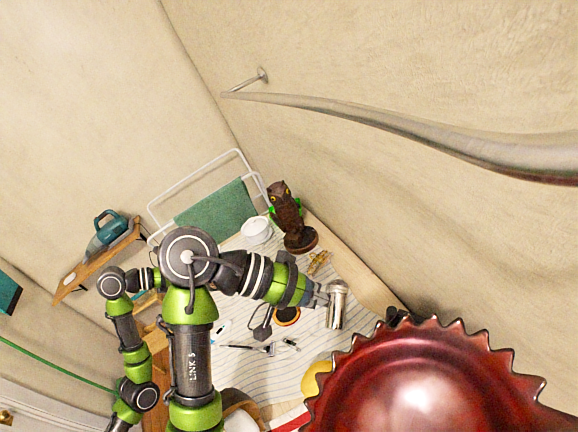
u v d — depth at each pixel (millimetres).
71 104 903
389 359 317
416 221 332
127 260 1606
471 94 152
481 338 218
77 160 1092
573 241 144
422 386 306
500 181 167
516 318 216
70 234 1352
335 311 576
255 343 652
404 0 159
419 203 302
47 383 1214
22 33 723
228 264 278
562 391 202
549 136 73
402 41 174
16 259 1311
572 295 159
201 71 919
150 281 616
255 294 317
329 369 463
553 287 167
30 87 811
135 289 606
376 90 237
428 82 175
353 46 219
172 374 330
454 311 344
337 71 271
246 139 1059
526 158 76
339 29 220
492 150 85
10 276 1278
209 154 1300
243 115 844
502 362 198
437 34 152
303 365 562
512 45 127
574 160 67
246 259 308
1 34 716
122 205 1349
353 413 326
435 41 154
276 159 841
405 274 456
